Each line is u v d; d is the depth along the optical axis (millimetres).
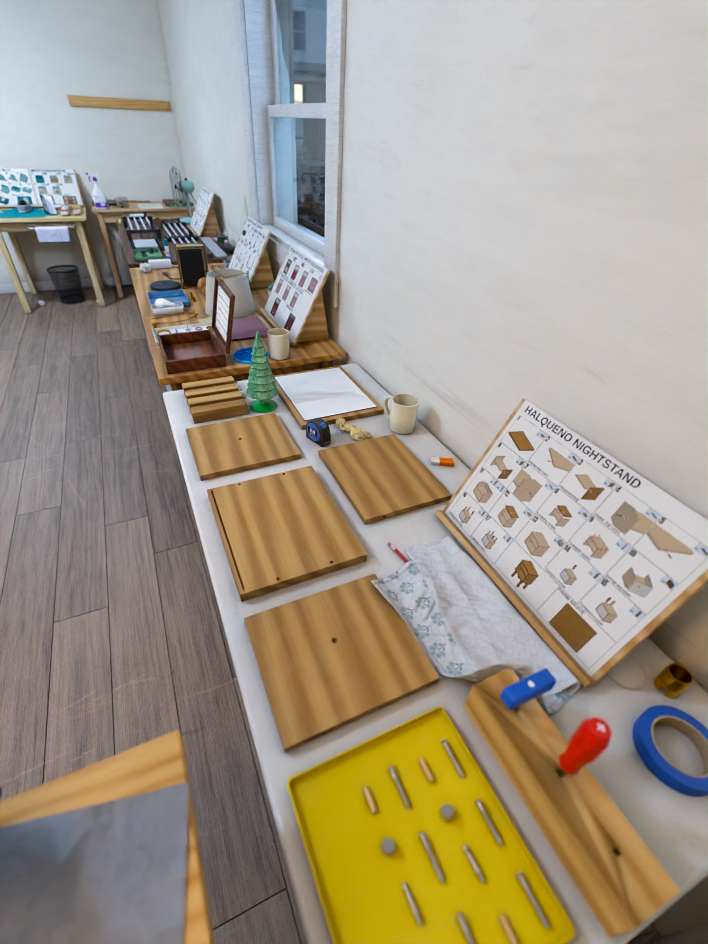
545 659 752
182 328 1860
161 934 390
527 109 813
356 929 494
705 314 631
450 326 1157
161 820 453
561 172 781
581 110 725
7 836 438
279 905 1045
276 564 872
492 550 906
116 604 1664
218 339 1658
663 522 681
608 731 486
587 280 782
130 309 4155
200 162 3570
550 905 516
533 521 847
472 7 872
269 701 674
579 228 774
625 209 697
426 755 634
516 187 873
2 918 393
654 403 724
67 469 2274
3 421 2594
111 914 398
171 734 517
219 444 1193
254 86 2130
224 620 797
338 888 520
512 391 1008
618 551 723
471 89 920
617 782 621
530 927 501
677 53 593
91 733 1316
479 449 1163
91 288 4595
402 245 1271
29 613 1619
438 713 680
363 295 1555
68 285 4530
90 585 1725
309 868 536
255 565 868
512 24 802
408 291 1296
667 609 659
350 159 1427
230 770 1256
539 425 871
